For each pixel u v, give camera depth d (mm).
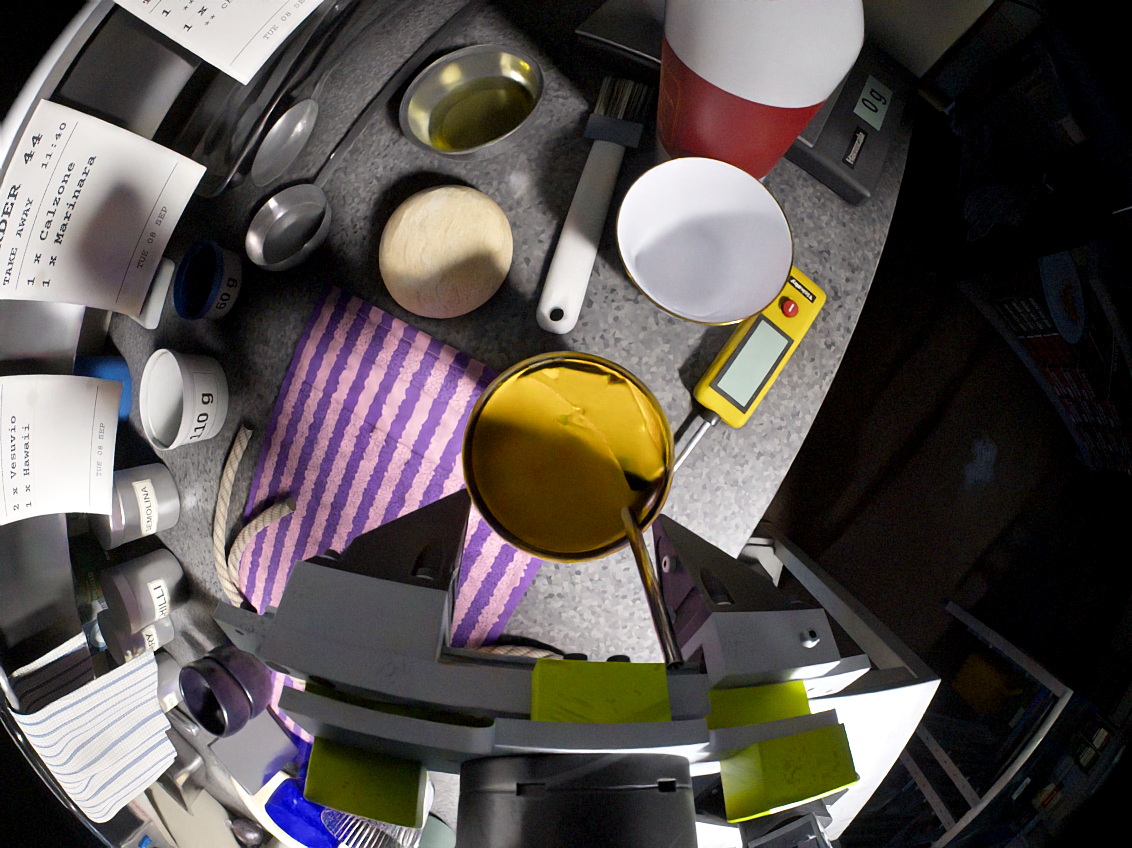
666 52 143
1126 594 852
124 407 323
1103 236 256
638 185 201
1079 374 625
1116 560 911
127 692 148
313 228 287
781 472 277
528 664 110
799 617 117
